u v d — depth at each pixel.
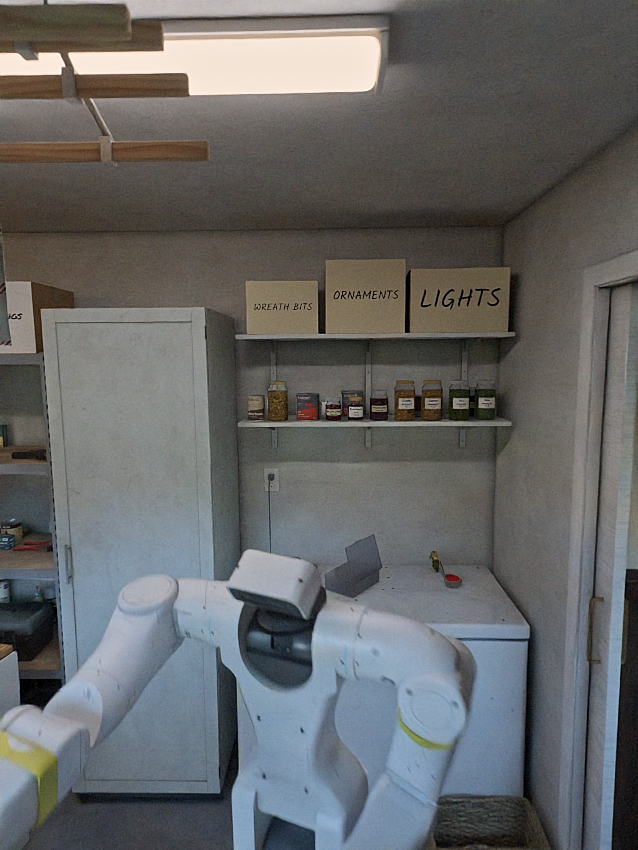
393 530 2.670
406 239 2.496
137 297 2.567
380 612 0.794
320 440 2.625
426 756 0.775
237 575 0.795
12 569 2.253
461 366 2.561
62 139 1.462
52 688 2.587
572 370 1.761
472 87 1.193
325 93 1.212
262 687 0.832
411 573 2.484
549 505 1.954
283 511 2.675
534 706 2.122
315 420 2.353
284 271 2.531
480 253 2.494
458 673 0.732
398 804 0.821
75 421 2.064
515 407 2.316
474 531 2.658
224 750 2.311
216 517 2.162
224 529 2.315
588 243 1.651
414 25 0.969
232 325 2.512
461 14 0.940
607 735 1.658
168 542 2.113
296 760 0.840
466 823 2.056
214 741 2.205
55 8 0.524
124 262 2.548
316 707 0.800
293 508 2.672
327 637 0.772
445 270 2.225
